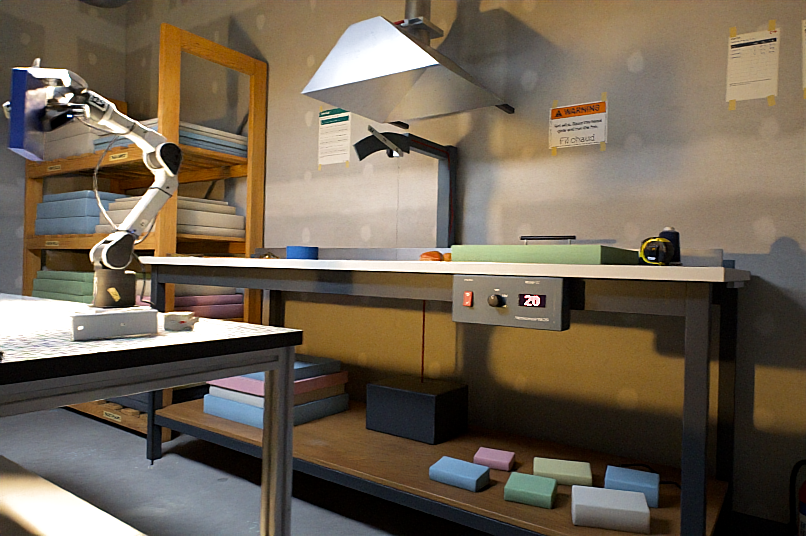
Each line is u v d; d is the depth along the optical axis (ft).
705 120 6.146
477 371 7.720
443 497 5.168
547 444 6.812
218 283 7.108
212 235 9.700
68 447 8.374
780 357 5.720
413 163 8.391
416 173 8.357
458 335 7.902
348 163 9.128
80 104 3.829
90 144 10.187
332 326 9.288
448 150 7.679
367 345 8.851
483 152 7.715
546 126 7.197
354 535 5.870
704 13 6.167
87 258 12.588
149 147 4.555
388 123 8.674
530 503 5.029
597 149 6.819
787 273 5.697
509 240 7.472
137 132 4.468
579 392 6.903
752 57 5.897
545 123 7.206
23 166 11.511
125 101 13.182
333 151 9.324
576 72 6.982
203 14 11.467
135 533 4.234
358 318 8.966
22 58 11.455
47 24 11.821
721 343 5.784
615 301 4.289
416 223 8.344
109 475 7.330
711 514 4.942
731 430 5.722
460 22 7.957
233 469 7.655
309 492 6.948
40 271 11.274
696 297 3.954
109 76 12.902
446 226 7.680
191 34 8.943
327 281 6.023
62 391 2.424
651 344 6.432
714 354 6.063
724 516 5.746
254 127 10.014
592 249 4.509
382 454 6.297
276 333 3.327
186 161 10.296
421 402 6.764
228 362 3.091
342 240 9.187
